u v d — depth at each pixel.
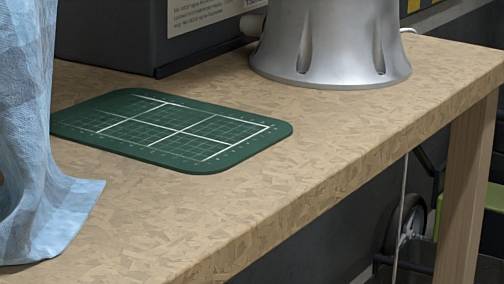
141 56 0.865
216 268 0.561
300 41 0.856
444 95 0.844
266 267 1.840
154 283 0.513
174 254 0.546
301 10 0.849
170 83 0.856
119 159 0.681
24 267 0.525
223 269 0.568
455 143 1.019
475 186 1.020
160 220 0.588
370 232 2.256
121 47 0.874
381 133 0.745
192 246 0.556
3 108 0.505
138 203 0.611
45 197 0.588
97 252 0.545
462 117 1.005
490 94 0.987
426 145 2.453
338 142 0.724
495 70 0.951
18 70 0.506
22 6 0.509
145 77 0.873
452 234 1.054
